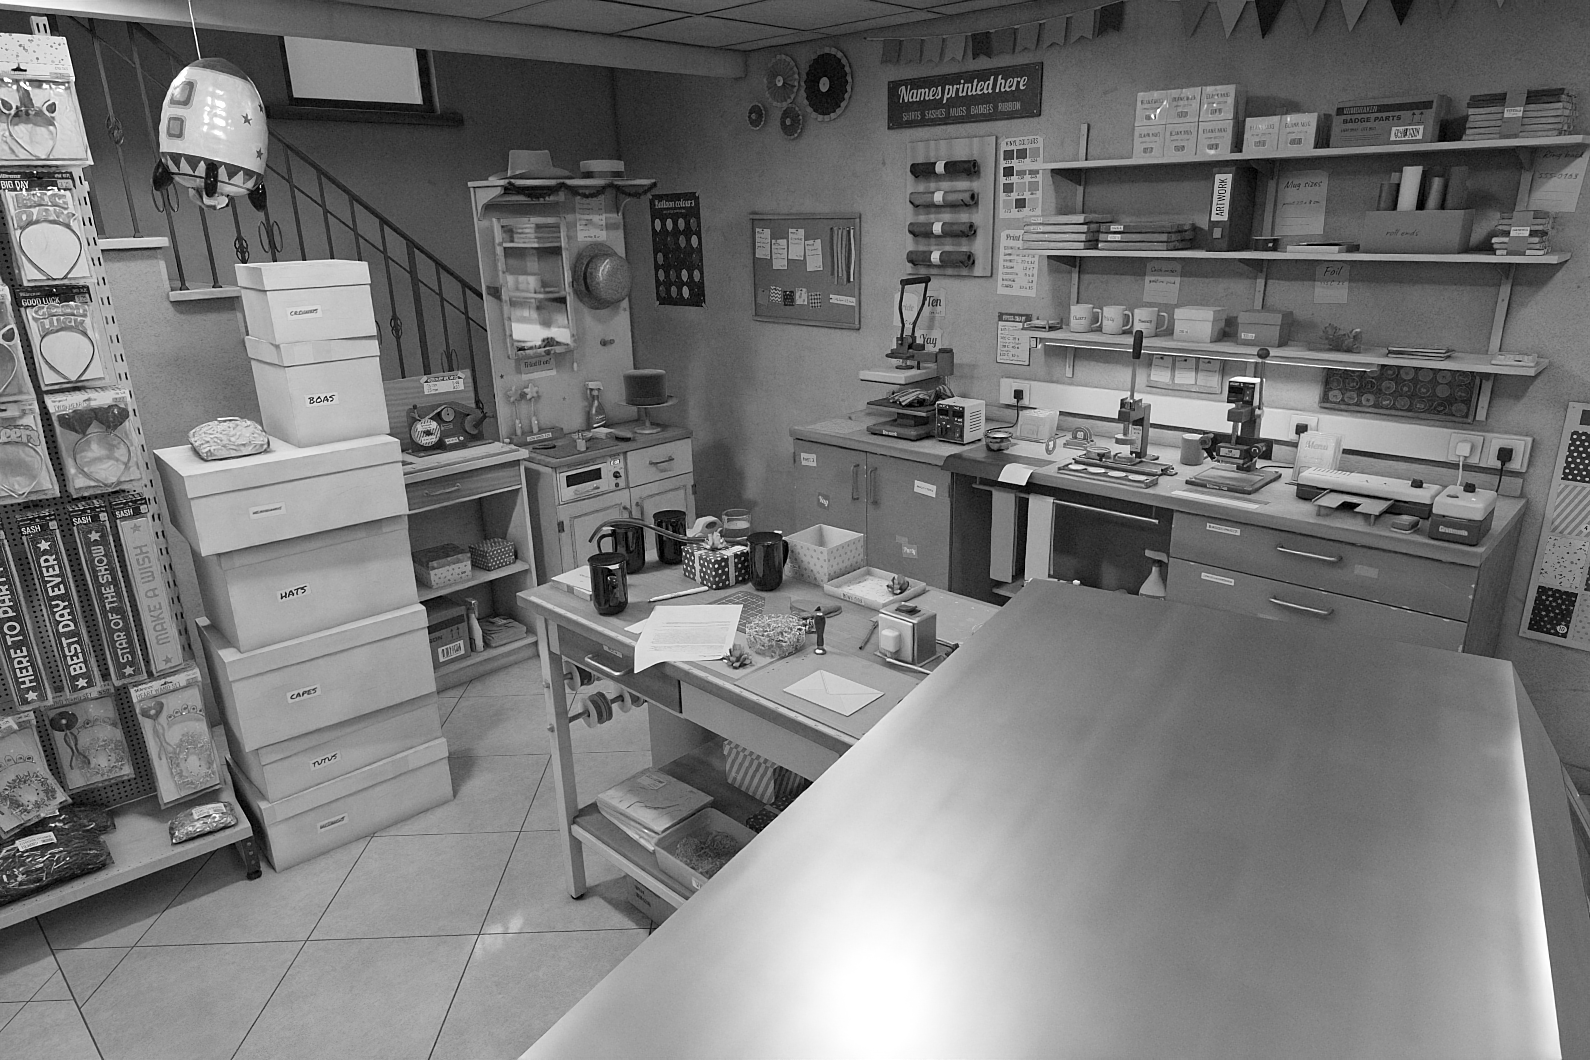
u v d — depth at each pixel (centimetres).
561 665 251.8
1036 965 61.0
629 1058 55.1
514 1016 233.1
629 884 267.8
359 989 242.4
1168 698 92.9
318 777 289.2
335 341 273.9
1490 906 65.0
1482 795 76.9
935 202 410.6
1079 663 100.4
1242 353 326.0
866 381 470.4
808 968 61.2
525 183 382.8
